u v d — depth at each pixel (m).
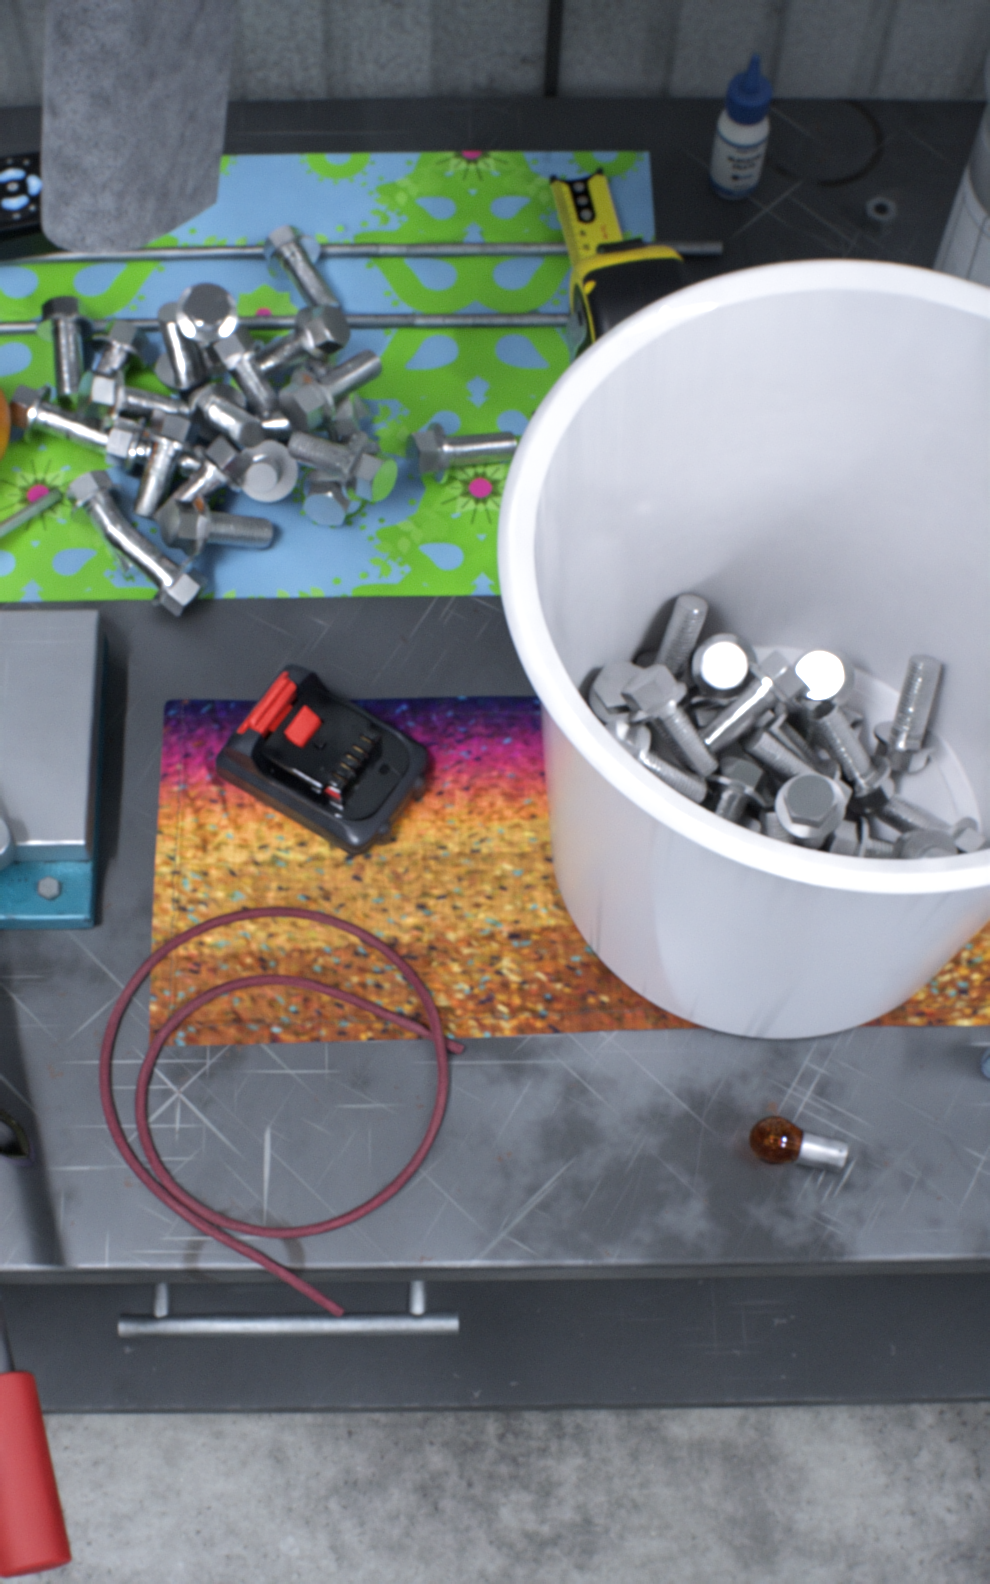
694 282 1.127
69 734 0.991
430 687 1.039
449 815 1.013
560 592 0.877
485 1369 1.597
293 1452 1.772
